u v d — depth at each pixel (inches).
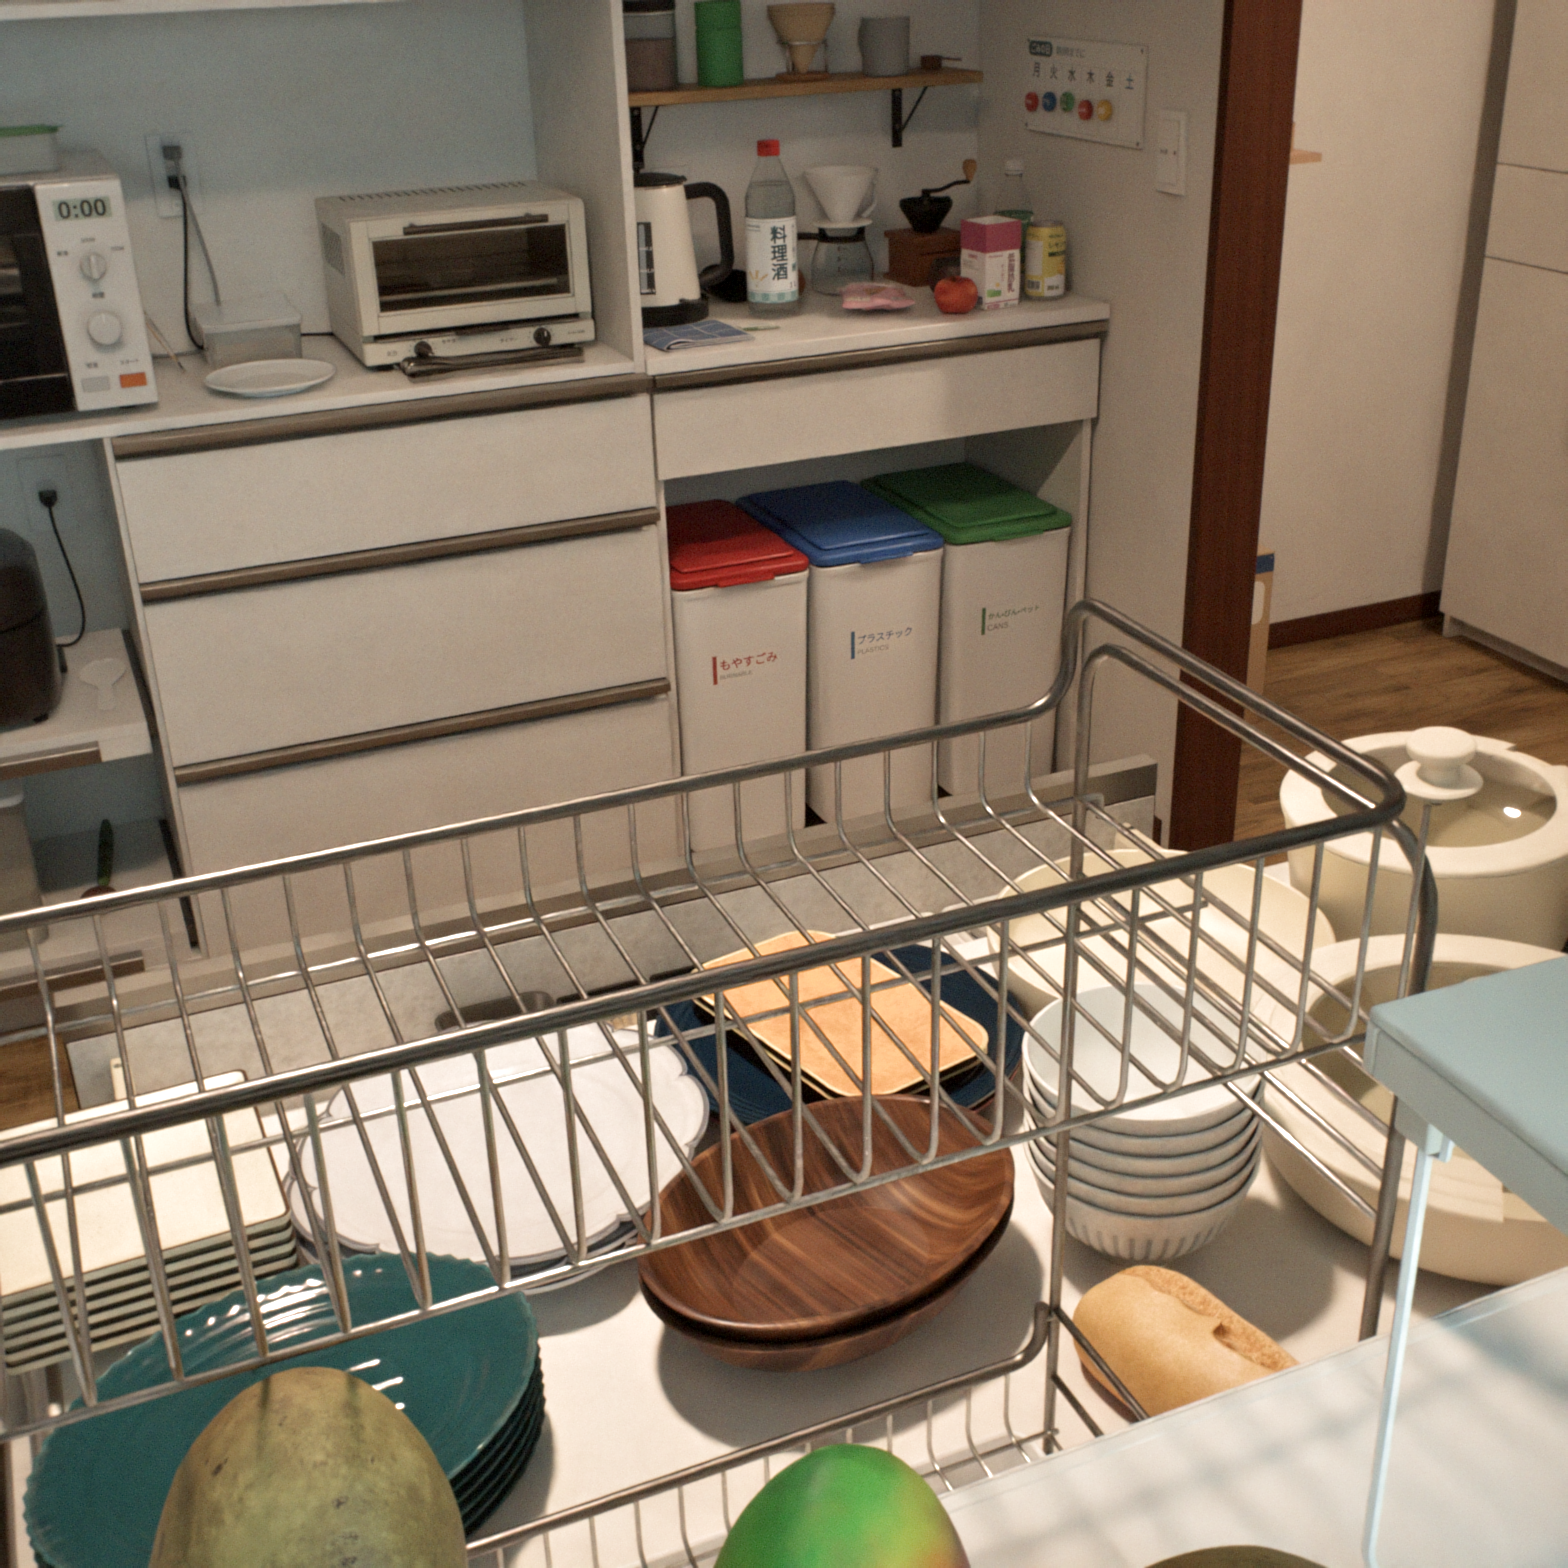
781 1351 33.61
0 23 103.63
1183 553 116.43
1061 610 127.79
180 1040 54.44
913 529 121.75
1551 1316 22.04
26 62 104.86
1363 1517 19.41
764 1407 34.98
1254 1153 36.85
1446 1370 21.29
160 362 110.76
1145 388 116.82
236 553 101.76
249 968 54.46
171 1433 32.33
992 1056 43.41
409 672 108.40
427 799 112.00
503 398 103.57
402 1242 18.25
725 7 115.45
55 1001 52.85
